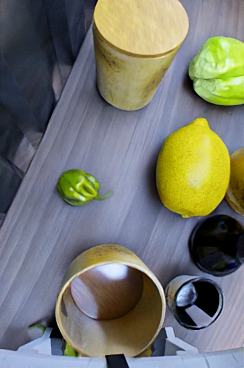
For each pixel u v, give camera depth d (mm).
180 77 304
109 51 221
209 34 305
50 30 301
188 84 299
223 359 95
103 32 209
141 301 225
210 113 281
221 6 309
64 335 156
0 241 316
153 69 215
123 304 239
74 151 321
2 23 181
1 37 186
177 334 225
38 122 320
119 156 303
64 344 176
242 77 227
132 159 297
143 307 203
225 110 275
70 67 378
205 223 251
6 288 298
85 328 202
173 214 266
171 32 192
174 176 222
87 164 312
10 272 302
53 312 274
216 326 213
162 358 114
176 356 112
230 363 90
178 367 102
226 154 213
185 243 253
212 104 282
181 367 101
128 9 209
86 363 125
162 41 192
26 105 275
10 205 327
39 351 162
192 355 108
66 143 327
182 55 311
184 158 218
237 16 298
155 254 260
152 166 288
